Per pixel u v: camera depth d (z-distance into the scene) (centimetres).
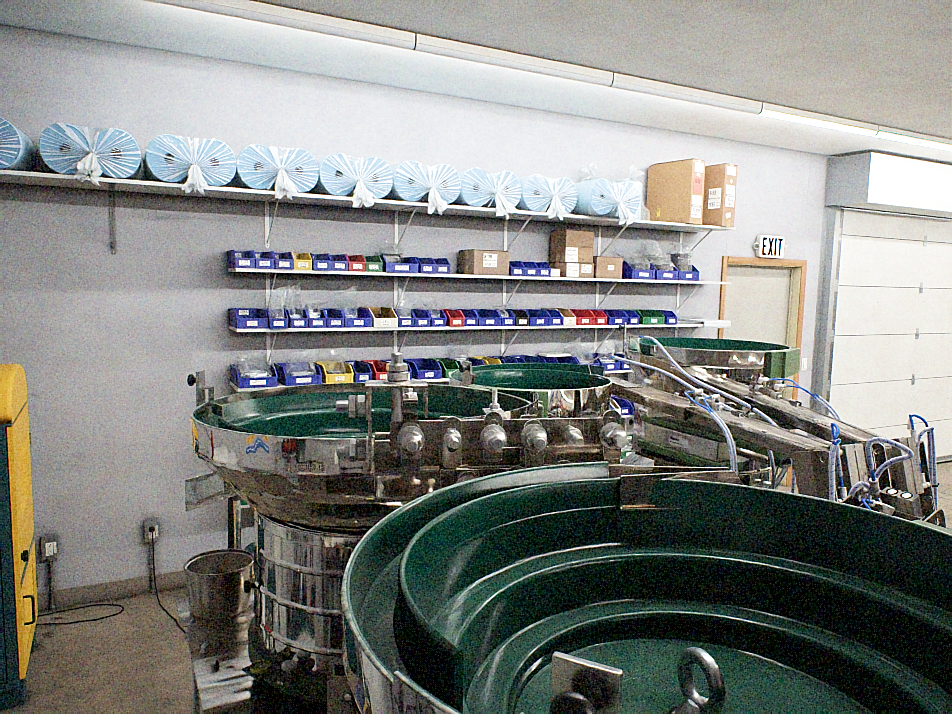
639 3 308.0
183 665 337.6
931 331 741.3
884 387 713.7
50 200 370.9
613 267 512.6
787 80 416.7
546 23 334.2
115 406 395.5
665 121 527.7
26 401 343.0
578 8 315.1
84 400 388.1
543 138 505.6
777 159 617.3
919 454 155.3
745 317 633.1
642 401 192.8
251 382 399.0
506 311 484.9
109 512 399.8
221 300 415.7
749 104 461.3
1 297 365.4
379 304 461.4
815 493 143.1
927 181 652.1
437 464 100.6
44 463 382.4
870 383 702.4
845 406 687.9
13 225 364.6
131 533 406.3
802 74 404.4
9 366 311.0
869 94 442.4
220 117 405.0
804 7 308.2
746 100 459.6
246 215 417.2
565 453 103.3
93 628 370.8
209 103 401.5
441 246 477.6
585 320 503.1
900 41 347.3
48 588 389.6
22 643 299.3
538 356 520.6
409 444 91.6
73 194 375.4
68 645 353.3
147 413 403.6
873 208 662.4
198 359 413.2
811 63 384.3
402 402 95.6
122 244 388.6
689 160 517.7
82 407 388.0
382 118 449.2
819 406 669.6
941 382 759.8
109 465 397.3
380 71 417.6
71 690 315.3
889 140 576.0
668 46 362.4
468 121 477.1
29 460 344.8
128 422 399.5
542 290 518.8
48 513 385.8
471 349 496.5
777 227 626.3
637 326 525.7
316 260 407.8
